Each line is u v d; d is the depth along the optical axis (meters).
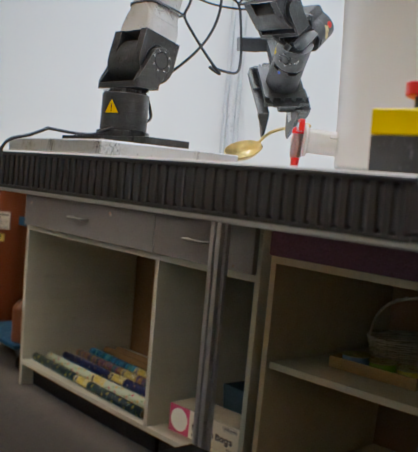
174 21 0.965
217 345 1.778
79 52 1.477
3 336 3.142
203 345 1.778
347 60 0.886
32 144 0.916
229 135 1.753
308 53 1.174
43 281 2.918
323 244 1.711
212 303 1.758
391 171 0.575
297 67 1.194
